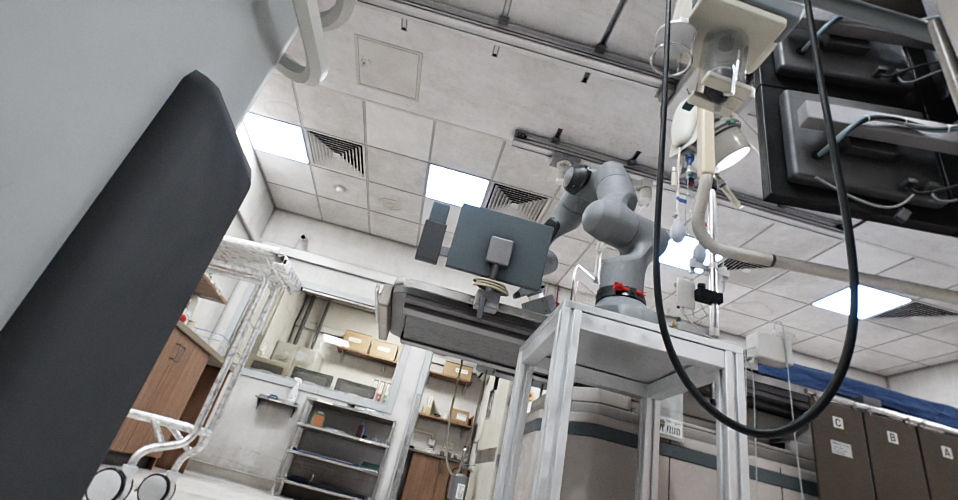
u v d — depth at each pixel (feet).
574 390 4.921
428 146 14.416
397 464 16.422
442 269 19.952
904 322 16.844
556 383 3.096
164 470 12.821
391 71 12.182
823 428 4.568
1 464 0.266
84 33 0.266
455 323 5.072
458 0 10.097
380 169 16.001
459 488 18.580
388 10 10.206
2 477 0.269
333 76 12.799
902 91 4.427
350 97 13.353
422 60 11.672
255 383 16.920
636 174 12.892
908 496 4.399
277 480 14.540
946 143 3.782
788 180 3.983
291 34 0.527
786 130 4.150
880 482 4.418
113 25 0.284
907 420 4.736
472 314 4.966
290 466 15.862
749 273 16.412
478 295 4.753
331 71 12.659
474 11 10.233
